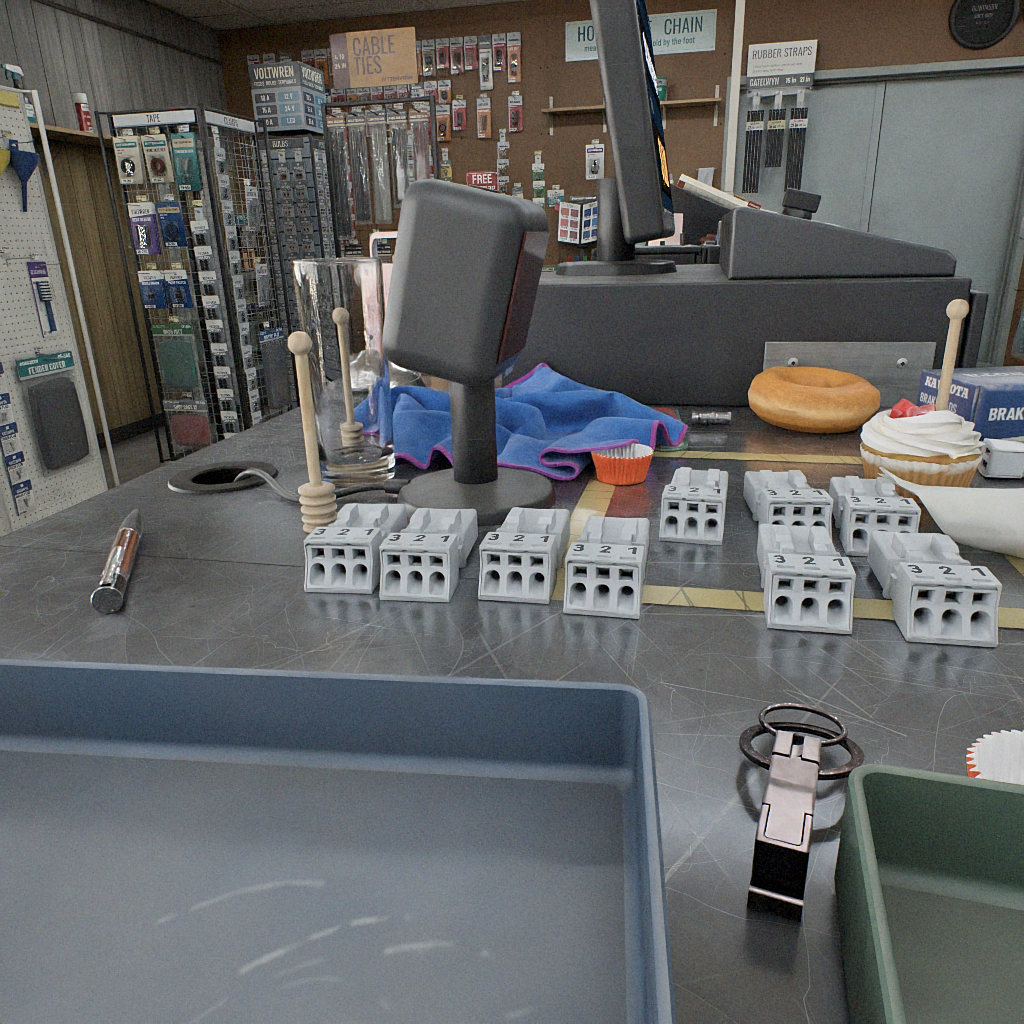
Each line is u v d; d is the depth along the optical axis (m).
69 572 0.395
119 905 0.189
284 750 0.240
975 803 0.179
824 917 0.185
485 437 0.463
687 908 0.189
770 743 0.248
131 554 0.392
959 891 0.185
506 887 0.191
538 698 0.224
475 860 0.200
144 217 3.512
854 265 0.678
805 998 0.166
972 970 0.166
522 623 0.330
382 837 0.208
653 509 0.461
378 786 0.228
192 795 0.226
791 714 0.263
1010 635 0.309
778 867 0.183
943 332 0.663
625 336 0.722
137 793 0.228
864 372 0.684
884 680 0.281
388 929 0.180
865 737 0.250
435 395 0.633
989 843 0.182
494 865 0.198
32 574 0.394
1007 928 0.176
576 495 0.490
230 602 0.357
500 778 0.230
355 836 0.209
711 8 4.985
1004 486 0.484
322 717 0.235
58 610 0.354
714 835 0.211
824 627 0.314
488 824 0.212
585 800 0.220
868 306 0.668
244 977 0.170
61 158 4.377
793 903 0.181
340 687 0.230
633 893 0.187
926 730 0.252
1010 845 0.180
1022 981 0.164
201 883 0.195
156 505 0.494
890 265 0.672
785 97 5.159
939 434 0.442
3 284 2.750
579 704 0.223
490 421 0.462
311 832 0.211
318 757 0.239
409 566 0.353
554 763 0.230
